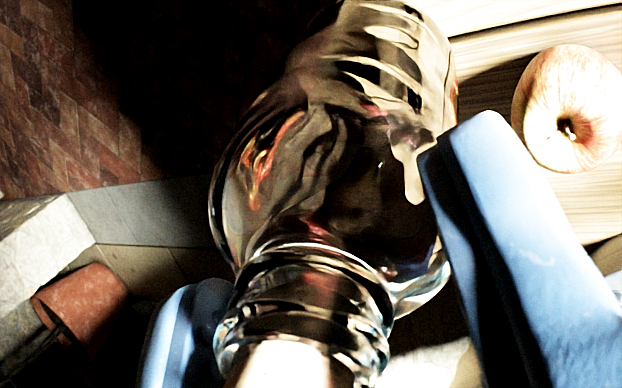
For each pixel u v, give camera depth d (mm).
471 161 52
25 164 2939
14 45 2240
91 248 3040
